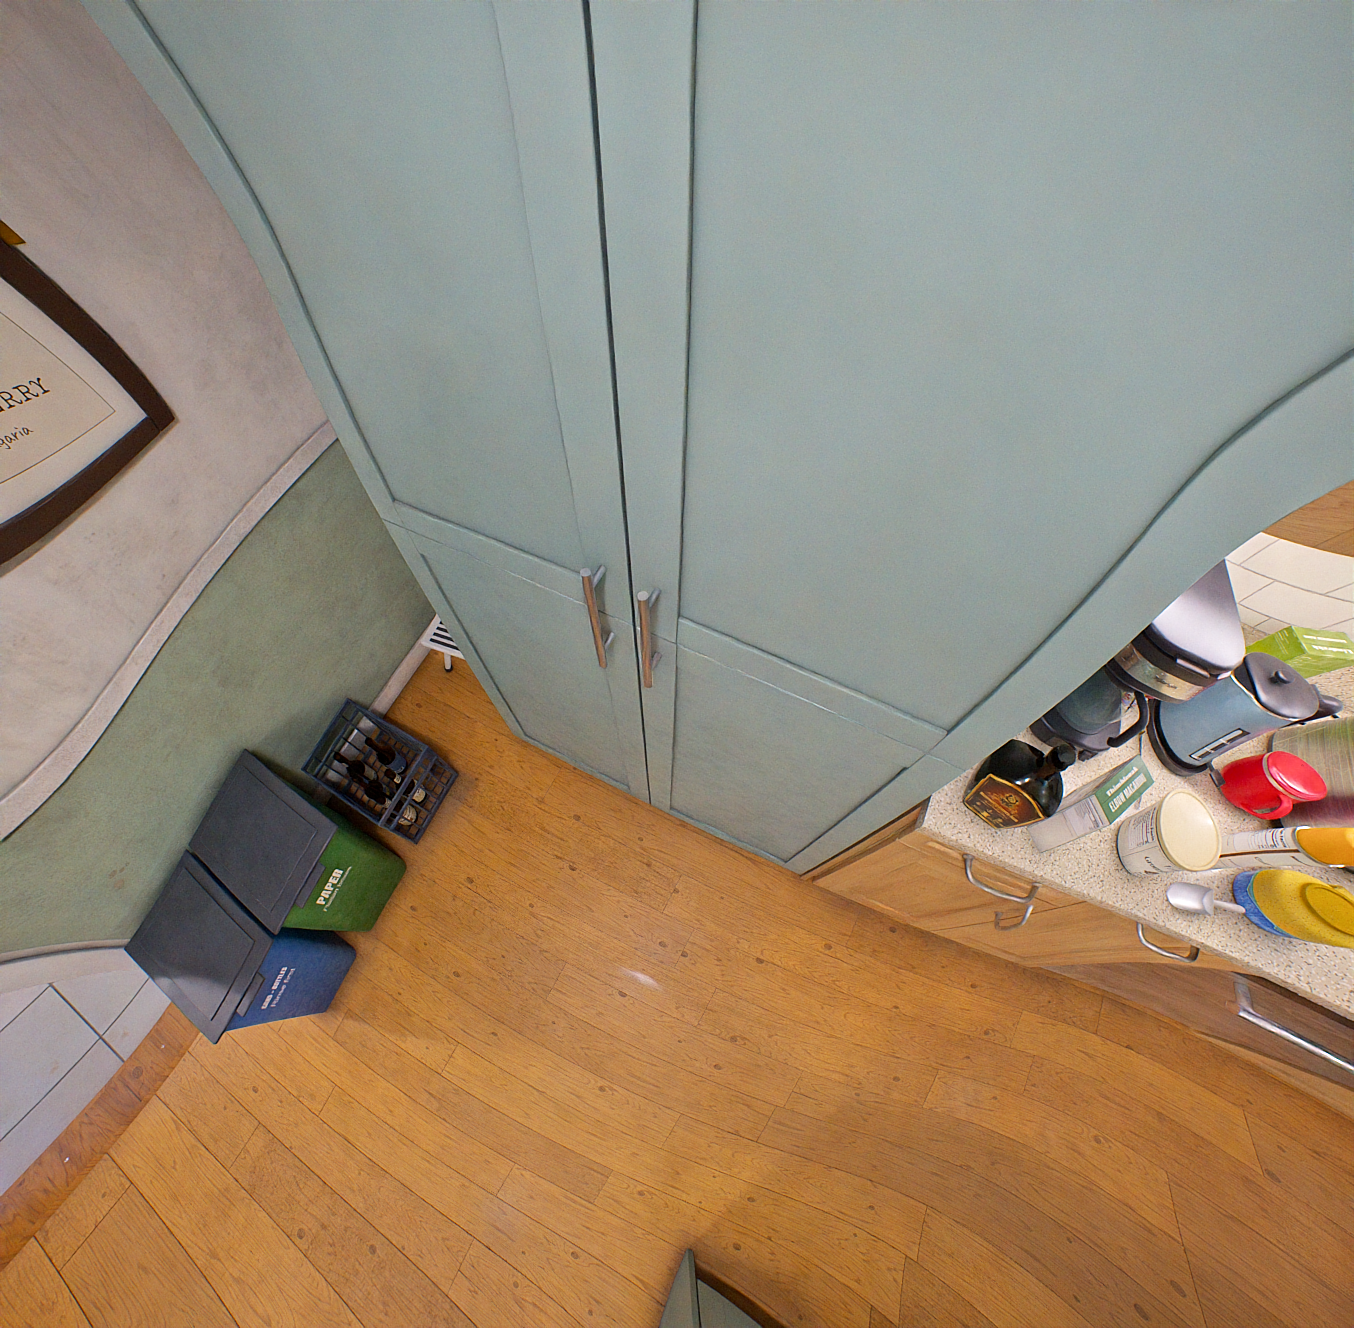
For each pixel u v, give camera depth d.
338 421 0.671
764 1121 1.254
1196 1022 1.100
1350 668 0.769
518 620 0.957
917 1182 1.127
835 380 0.348
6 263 0.552
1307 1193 1.122
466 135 0.284
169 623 0.950
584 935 1.526
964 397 0.309
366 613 1.594
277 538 1.179
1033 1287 1.031
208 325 0.775
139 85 0.601
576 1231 1.097
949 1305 1.016
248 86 0.312
